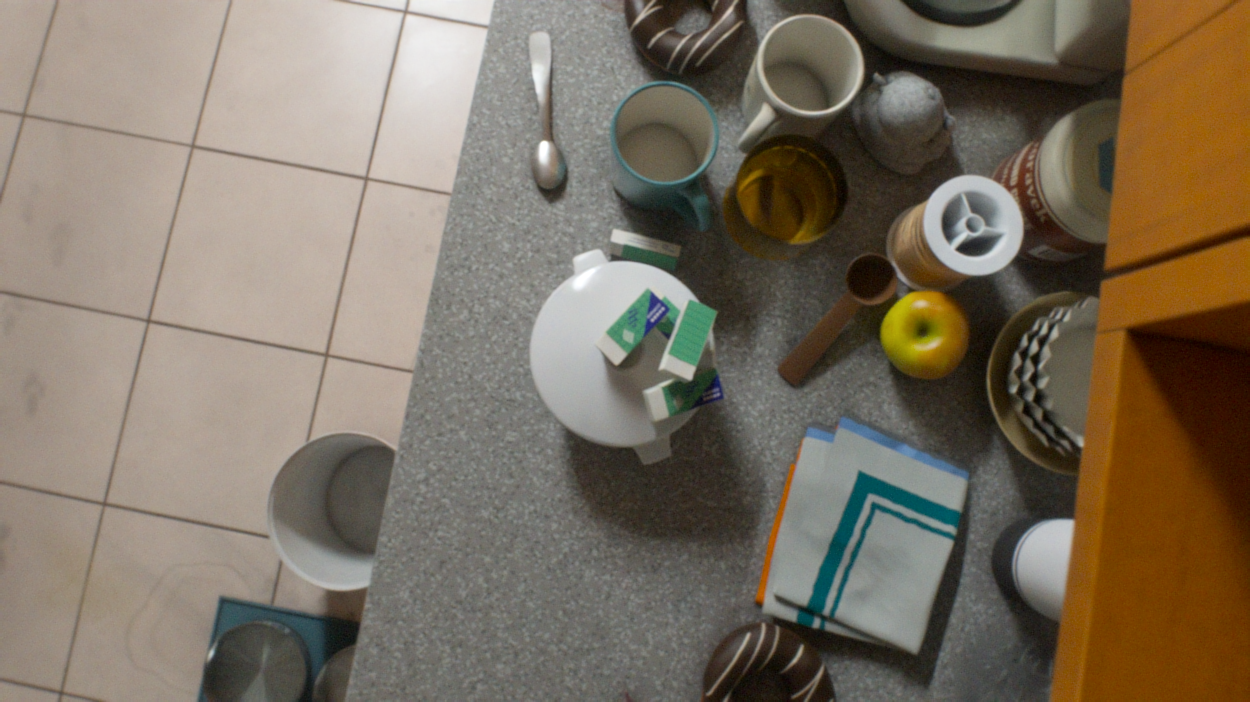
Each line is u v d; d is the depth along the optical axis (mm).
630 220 858
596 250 813
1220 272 273
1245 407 318
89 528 1676
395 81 1806
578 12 882
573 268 850
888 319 810
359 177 1781
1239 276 264
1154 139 321
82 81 1784
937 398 847
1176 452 315
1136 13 349
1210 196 284
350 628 1668
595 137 867
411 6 1828
